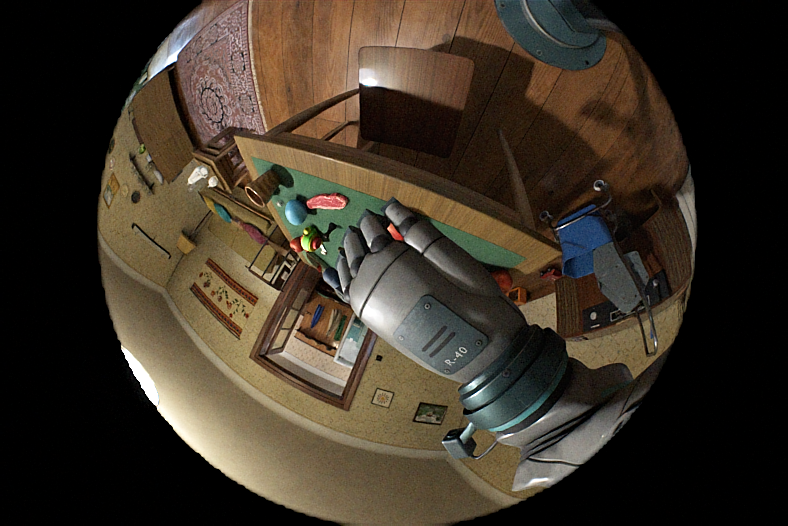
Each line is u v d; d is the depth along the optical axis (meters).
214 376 1.079
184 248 1.822
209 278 2.033
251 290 2.195
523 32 0.308
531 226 0.342
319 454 0.838
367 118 0.496
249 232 1.867
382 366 2.043
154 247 1.239
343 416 1.519
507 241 0.307
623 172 0.479
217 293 1.964
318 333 4.285
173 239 1.733
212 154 0.935
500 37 0.390
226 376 1.290
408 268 0.088
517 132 0.702
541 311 1.578
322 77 0.756
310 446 0.922
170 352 0.662
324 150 0.300
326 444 1.082
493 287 0.079
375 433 1.430
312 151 0.294
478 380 0.056
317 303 4.757
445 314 0.075
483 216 0.283
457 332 0.071
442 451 1.285
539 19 0.199
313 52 0.628
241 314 1.943
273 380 1.572
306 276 2.768
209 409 0.505
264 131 1.184
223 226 2.186
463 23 0.396
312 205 0.415
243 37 0.470
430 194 0.287
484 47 0.455
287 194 0.434
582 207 0.804
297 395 1.550
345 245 0.134
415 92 0.393
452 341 0.071
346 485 0.449
